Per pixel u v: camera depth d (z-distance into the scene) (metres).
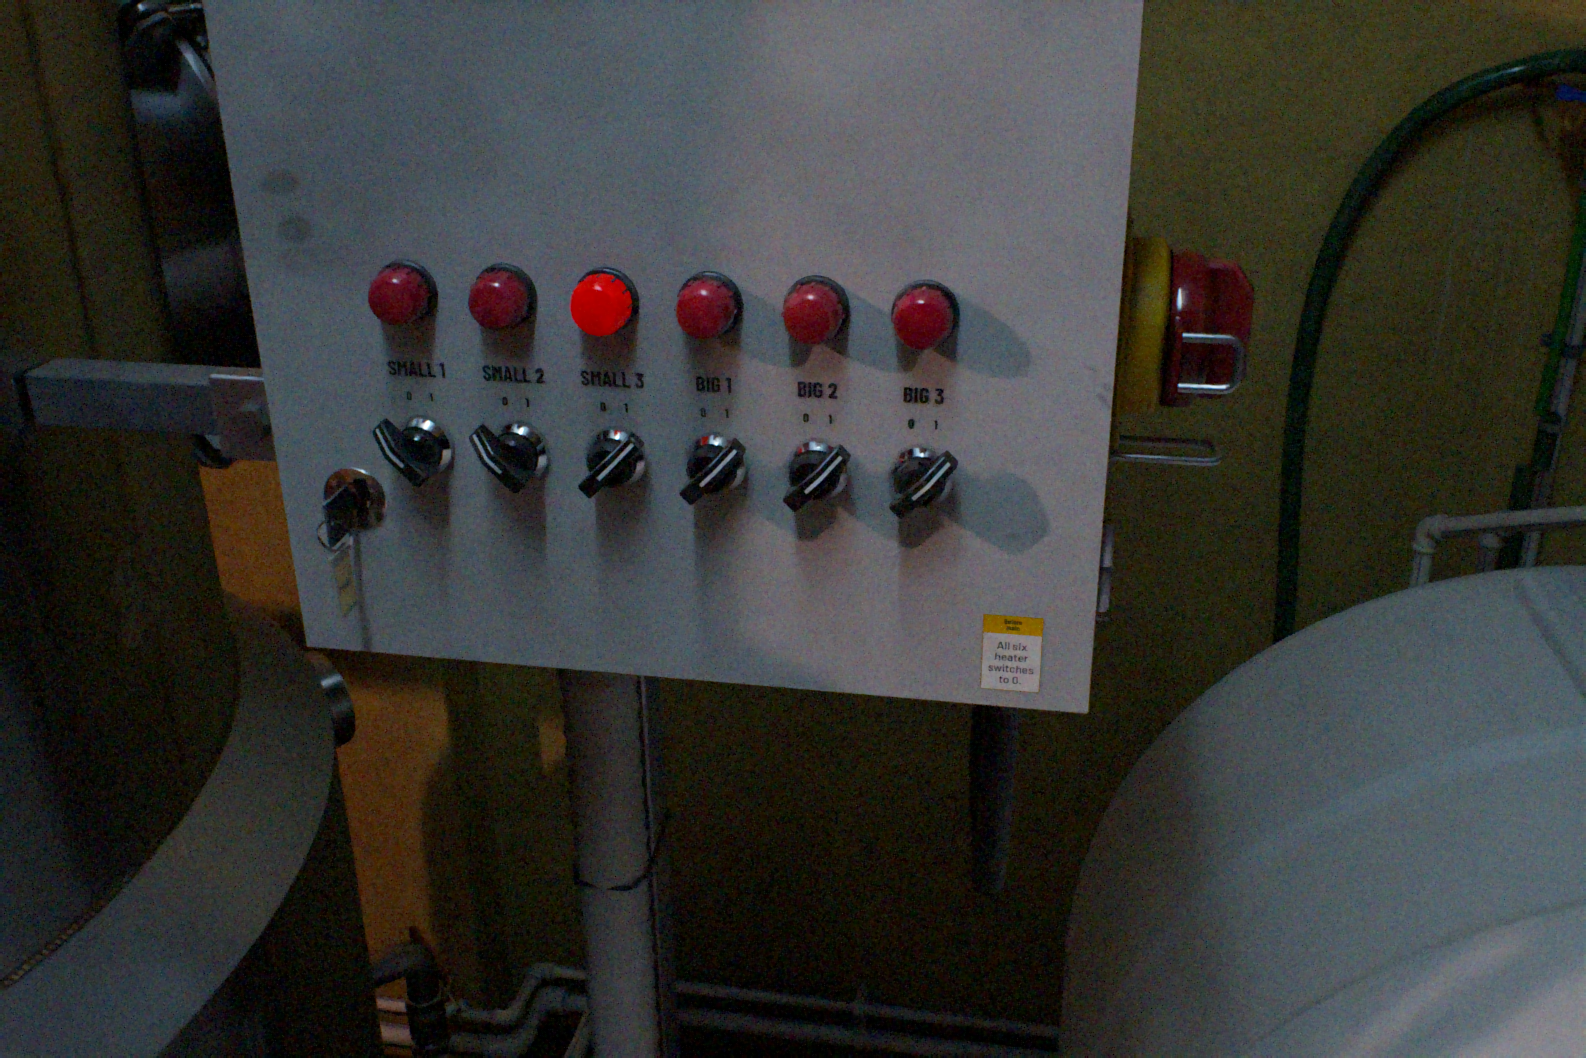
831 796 2.306
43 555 0.861
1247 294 0.728
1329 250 1.813
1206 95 1.801
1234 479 1.987
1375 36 1.742
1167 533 2.035
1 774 0.847
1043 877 2.296
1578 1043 0.921
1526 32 1.712
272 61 0.667
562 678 0.997
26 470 0.842
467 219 0.681
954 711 2.206
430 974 1.558
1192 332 0.693
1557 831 1.099
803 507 0.708
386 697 2.234
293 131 0.679
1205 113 1.810
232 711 1.133
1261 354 1.914
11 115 0.814
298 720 1.200
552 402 0.710
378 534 0.757
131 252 0.964
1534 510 1.501
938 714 2.213
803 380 0.683
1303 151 1.807
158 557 0.989
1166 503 2.018
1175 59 1.791
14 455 0.832
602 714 1.001
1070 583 0.699
